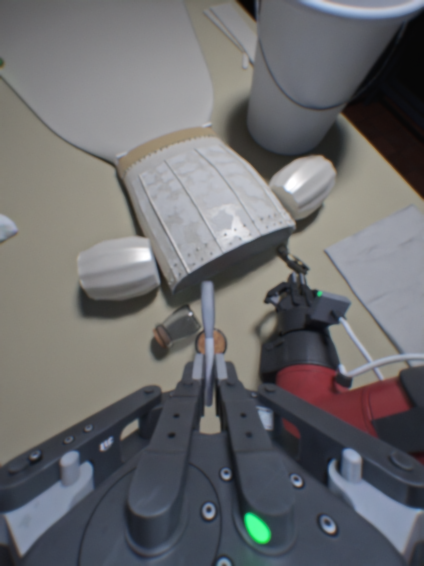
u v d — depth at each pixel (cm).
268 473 5.2
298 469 6.2
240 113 62.9
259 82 47.3
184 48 70.0
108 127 57.9
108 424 7.9
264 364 29.7
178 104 61.6
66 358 41.6
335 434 7.4
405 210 55.1
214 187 41.8
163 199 42.2
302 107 45.7
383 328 45.2
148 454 5.8
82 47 68.1
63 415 38.8
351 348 44.3
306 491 5.6
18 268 46.5
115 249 37.9
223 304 46.0
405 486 5.7
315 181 45.0
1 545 5.8
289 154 57.7
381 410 14.6
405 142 181.0
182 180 42.7
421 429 12.2
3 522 5.7
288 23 35.9
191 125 55.6
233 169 44.6
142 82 64.4
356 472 6.3
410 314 47.0
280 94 45.1
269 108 48.9
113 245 39.0
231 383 10.4
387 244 51.9
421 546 5.8
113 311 44.6
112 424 7.9
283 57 39.9
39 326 43.1
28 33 69.0
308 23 34.4
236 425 7.1
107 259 37.5
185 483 5.8
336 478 6.6
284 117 48.7
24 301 44.5
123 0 76.4
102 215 51.1
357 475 6.3
